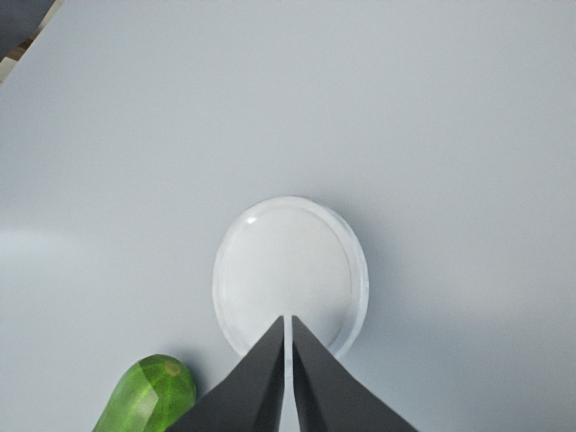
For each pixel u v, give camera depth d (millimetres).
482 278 136
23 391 309
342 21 181
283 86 196
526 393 124
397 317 150
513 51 138
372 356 154
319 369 88
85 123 302
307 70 189
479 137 142
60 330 287
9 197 368
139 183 253
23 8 361
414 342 146
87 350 264
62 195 309
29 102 369
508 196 134
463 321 137
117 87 283
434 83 153
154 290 232
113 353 247
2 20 365
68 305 285
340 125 175
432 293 144
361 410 73
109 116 284
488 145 140
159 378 176
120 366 242
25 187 350
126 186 261
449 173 146
